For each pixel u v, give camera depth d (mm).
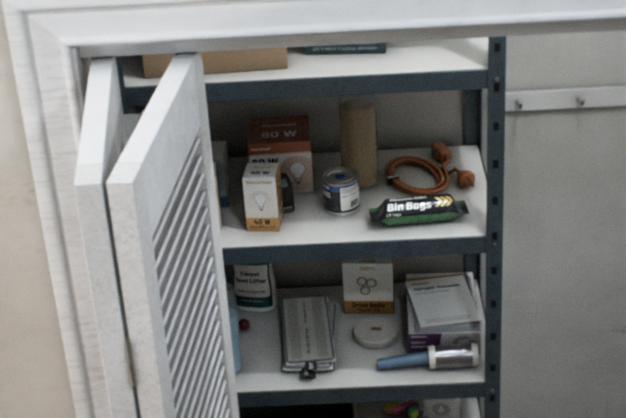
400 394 2622
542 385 3124
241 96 2307
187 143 1541
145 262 1344
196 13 1529
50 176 1633
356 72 2298
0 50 1565
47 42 1550
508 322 3037
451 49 2368
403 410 3030
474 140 2785
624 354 3079
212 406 1715
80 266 1700
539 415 3168
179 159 1499
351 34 1572
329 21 1538
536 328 3045
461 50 2361
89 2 1517
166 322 1501
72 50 1564
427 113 2779
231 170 2745
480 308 2843
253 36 1554
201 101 1619
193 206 1639
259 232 2503
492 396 2621
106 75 1542
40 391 1811
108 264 1341
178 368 1540
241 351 2750
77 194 1299
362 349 2731
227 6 1524
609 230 2916
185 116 1530
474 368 2649
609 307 3015
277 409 2982
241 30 1542
